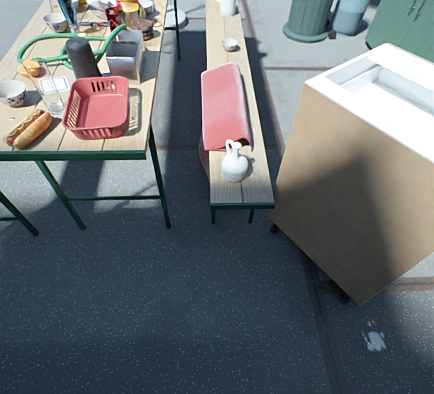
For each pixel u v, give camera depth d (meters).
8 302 1.329
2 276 1.399
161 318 1.312
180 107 2.232
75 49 0.905
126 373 1.180
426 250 0.876
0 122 0.909
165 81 2.434
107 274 1.425
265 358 1.232
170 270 1.450
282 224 1.461
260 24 3.152
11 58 1.682
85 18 1.359
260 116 2.204
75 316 1.303
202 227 1.606
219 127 1.301
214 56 1.788
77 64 0.939
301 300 1.385
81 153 0.842
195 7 3.351
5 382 1.150
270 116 2.209
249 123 1.419
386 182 0.872
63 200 1.351
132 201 1.691
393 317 1.354
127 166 1.852
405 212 0.870
